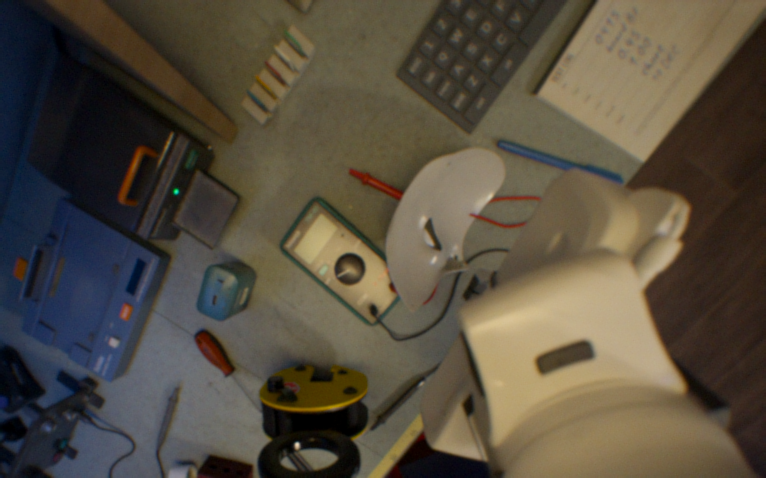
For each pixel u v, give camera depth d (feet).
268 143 1.493
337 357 1.713
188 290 1.717
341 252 1.471
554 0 1.228
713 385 3.912
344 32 1.353
